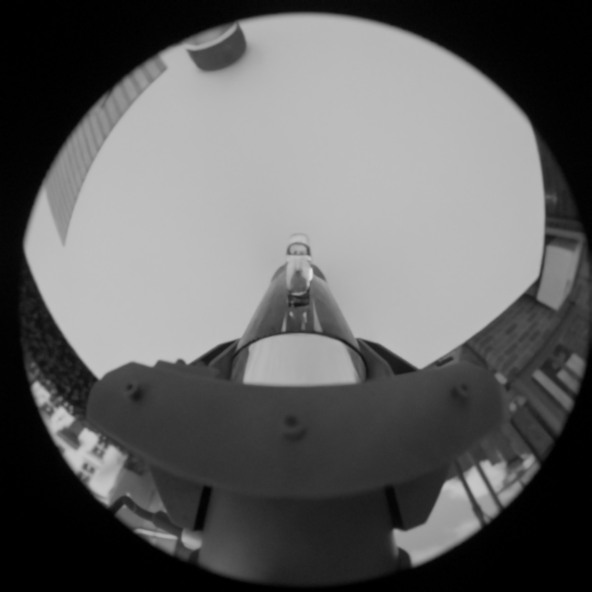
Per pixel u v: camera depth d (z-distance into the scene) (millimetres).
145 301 203
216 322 223
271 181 151
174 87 68
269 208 164
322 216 170
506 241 175
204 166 135
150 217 151
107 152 86
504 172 117
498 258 191
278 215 168
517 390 1034
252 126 119
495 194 140
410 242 184
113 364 281
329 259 192
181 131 107
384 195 159
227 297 207
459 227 172
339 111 113
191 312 215
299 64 77
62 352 470
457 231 175
